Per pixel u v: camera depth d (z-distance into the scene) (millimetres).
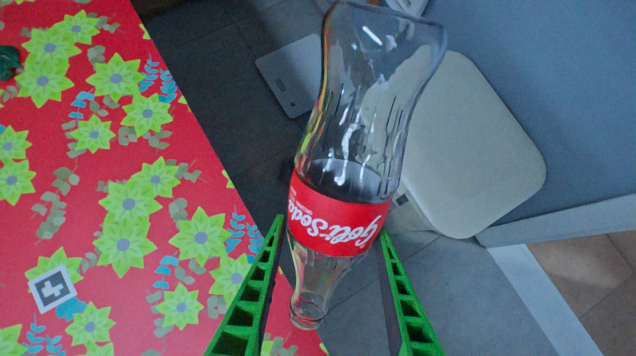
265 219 1305
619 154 736
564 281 1374
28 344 410
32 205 448
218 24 1485
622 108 686
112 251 445
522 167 816
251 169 1346
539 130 880
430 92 836
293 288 1256
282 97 1410
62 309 423
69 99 487
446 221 768
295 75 1441
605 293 1381
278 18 1524
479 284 1334
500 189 796
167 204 467
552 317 1334
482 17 860
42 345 412
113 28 521
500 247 1380
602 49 664
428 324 133
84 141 475
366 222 160
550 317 1333
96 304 429
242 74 1440
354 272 1294
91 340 419
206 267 453
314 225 161
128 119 490
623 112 688
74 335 418
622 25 618
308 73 1449
